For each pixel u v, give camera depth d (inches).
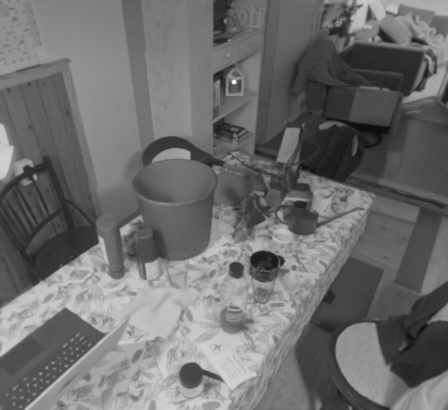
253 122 124.70
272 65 137.66
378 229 112.62
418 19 223.75
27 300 52.96
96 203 98.40
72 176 89.44
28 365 44.96
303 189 74.71
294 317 53.88
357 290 93.47
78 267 58.01
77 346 46.89
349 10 173.63
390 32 208.14
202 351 46.27
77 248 78.08
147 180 59.40
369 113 141.14
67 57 79.34
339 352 59.55
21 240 83.73
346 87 141.17
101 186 99.14
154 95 94.49
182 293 53.33
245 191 75.29
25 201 72.53
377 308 89.54
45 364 45.06
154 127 100.03
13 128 73.96
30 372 44.30
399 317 63.85
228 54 95.84
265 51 129.58
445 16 226.15
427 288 94.84
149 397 42.68
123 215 110.47
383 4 238.63
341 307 89.23
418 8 226.86
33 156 79.38
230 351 46.82
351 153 87.59
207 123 99.10
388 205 120.96
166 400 42.43
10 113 72.56
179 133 96.43
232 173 80.68
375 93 137.15
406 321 58.87
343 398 60.44
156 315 50.76
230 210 70.24
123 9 86.91
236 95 115.44
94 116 89.87
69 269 57.58
